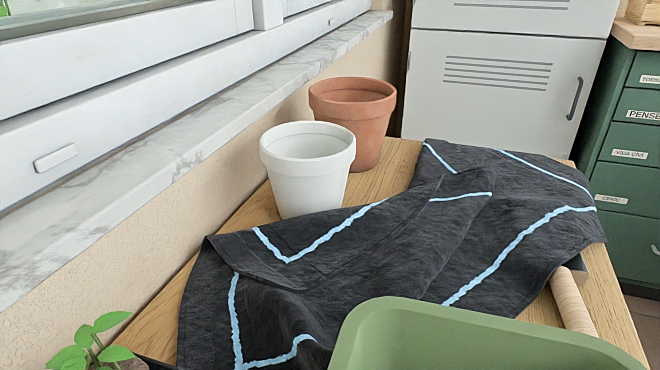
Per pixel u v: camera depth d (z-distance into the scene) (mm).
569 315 392
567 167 682
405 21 1713
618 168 1255
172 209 465
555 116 1315
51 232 304
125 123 426
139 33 447
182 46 516
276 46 722
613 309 425
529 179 649
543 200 549
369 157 664
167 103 481
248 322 403
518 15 1212
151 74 458
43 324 332
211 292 440
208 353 375
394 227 511
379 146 669
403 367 317
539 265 445
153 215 436
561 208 528
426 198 549
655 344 1313
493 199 575
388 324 302
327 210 526
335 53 817
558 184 629
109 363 300
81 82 390
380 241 495
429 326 295
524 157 710
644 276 1397
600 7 1141
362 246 492
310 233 502
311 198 510
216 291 441
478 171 608
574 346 271
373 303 300
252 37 641
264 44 680
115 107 410
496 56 1285
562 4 1165
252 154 626
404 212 532
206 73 543
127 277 414
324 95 699
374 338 302
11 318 306
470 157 715
